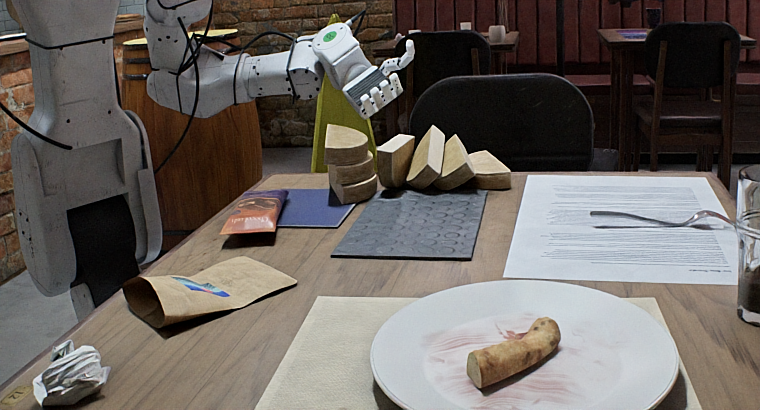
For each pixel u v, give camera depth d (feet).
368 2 15.739
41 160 3.528
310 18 16.131
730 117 10.567
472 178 3.733
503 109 5.279
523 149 5.267
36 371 2.166
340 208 3.545
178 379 2.091
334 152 3.546
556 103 5.182
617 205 3.321
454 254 2.856
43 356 2.260
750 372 1.880
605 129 13.373
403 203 3.537
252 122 10.065
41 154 3.522
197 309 2.434
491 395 1.859
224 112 9.557
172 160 9.403
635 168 11.335
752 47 9.999
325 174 4.219
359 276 2.749
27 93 10.466
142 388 2.050
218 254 3.074
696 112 10.074
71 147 3.620
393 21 15.134
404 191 3.730
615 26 14.099
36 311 8.889
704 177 3.646
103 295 3.837
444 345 2.134
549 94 5.197
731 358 1.961
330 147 3.540
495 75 5.310
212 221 3.517
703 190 3.441
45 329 8.373
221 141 9.567
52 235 3.603
